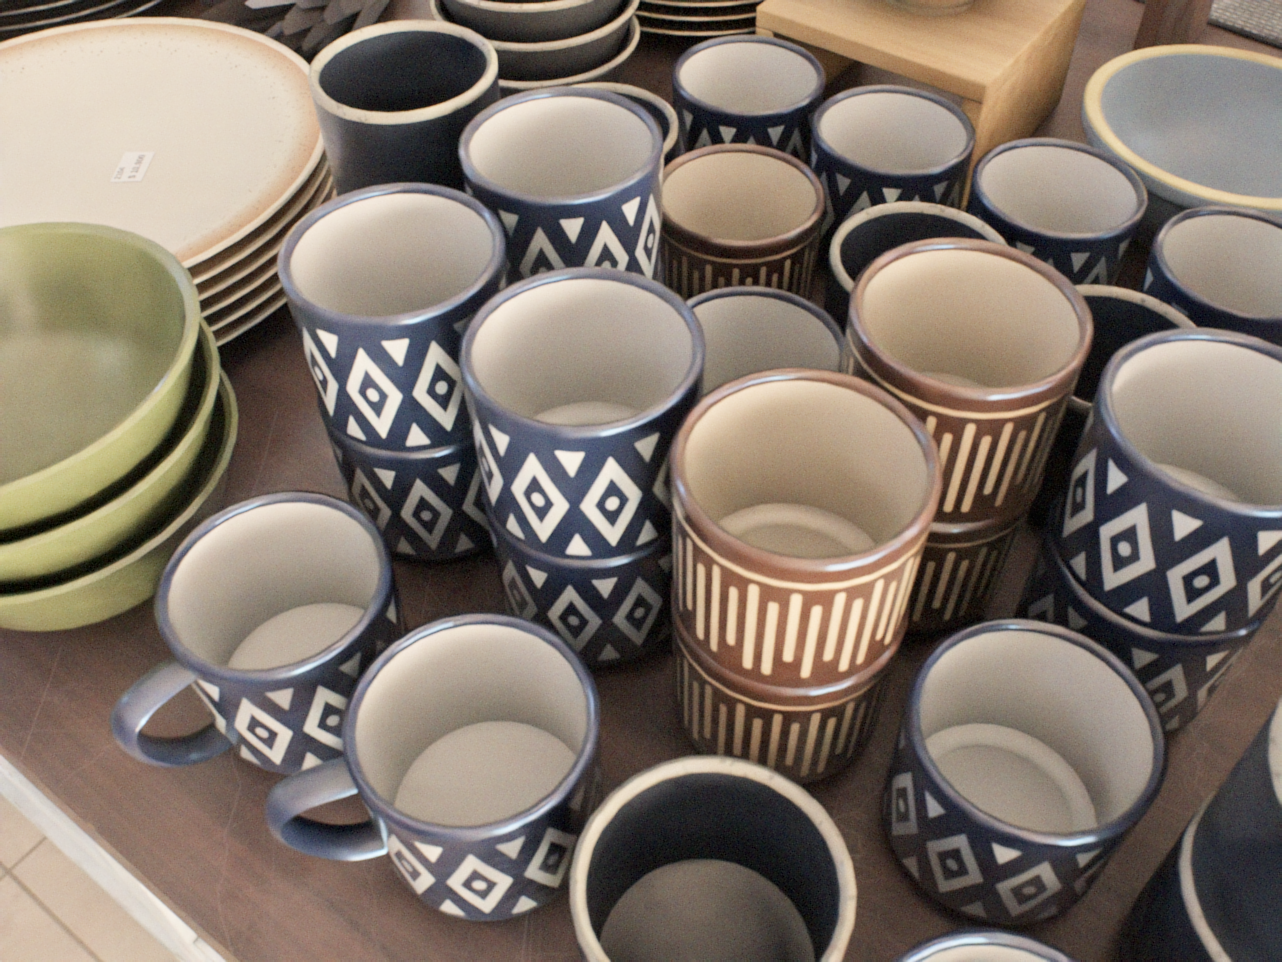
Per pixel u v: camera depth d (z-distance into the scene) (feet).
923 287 1.427
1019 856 1.159
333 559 1.496
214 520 1.394
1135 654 1.310
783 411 1.280
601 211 1.471
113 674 1.560
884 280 1.384
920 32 2.114
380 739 1.308
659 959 1.271
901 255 1.374
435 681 1.355
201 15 2.532
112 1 2.564
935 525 1.383
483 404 1.221
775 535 1.375
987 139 2.132
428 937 1.329
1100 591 1.292
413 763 1.414
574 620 1.440
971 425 1.253
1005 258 1.378
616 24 2.164
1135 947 1.220
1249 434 1.333
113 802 1.440
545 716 1.413
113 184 1.967
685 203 1.939
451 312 1.329
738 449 1.303
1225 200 1.844
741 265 1.760
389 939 1.328
